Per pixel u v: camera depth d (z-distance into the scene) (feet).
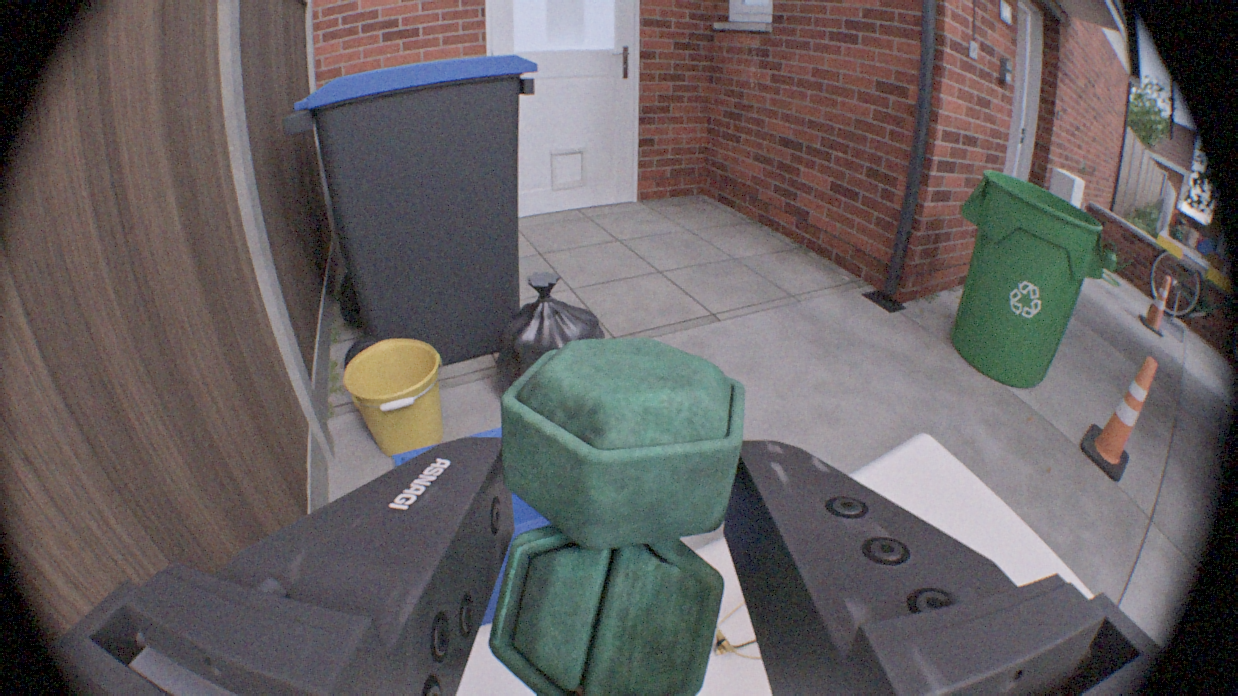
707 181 11.453
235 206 2.957
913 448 1.319
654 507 0.293
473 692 0.794
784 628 0.221
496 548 0.336
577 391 0.306
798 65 7.735
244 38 2.927
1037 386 5.427
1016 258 4.753
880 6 5.617
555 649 0.295
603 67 9.215
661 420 0.292
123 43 1.038
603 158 10.325
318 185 7.447
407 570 0.212
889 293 7.232
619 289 7.530
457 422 5.097
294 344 3.997
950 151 6.044
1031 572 0.886
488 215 5.121
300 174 5.796
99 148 1.039
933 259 7.148
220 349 2.393
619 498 0.283
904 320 6.883
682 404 0.299
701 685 0.296
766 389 5.540
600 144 10.127
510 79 4.405
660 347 0.371
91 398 0.999
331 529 0.239
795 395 5.442
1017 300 4.917
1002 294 5.099
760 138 9.355
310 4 6.009
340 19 6.643
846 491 0.287
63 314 0.866
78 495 0.805
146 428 1.372
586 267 8.182
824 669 0.165
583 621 0.299
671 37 9.343
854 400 5.343
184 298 1.960
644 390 0.304
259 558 0.202
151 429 1.413
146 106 1.406
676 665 0.277
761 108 9.033
